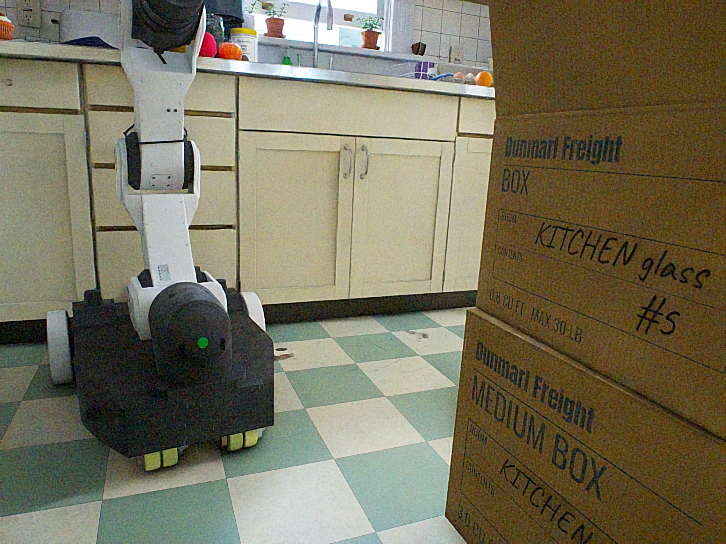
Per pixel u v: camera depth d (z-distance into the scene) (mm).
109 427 978
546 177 657
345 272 1870
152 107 1161
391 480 1015
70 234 1514
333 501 945
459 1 2416
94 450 1061
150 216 1221
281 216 1741
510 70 699
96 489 941
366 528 879
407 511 927
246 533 854
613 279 564
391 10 2304
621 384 559
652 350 519
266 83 1612
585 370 599
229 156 1624
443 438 1175
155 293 1081
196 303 960
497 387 756
